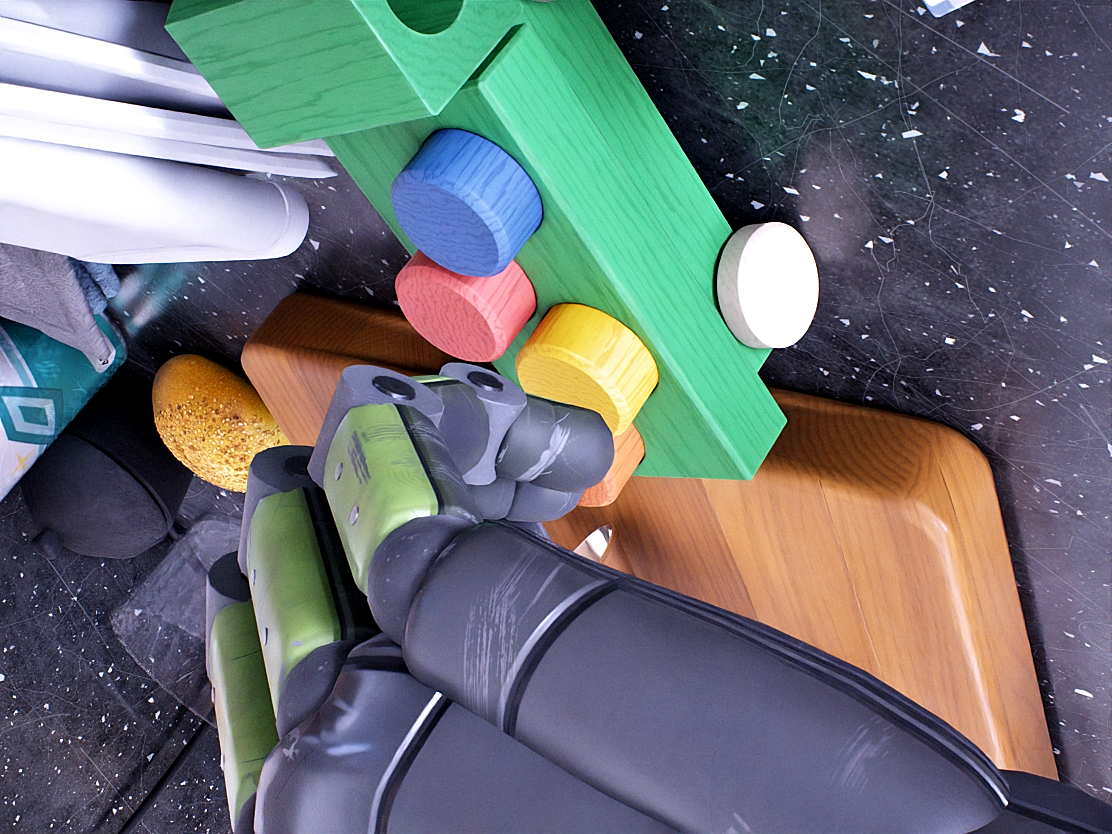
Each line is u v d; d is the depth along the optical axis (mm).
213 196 521
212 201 521
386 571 177
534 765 169
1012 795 160
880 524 499
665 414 457
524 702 168
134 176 488
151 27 484
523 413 228
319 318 637
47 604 902
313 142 532
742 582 571
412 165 407
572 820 166
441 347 459
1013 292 448
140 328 771
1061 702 591
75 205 475
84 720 948
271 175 606
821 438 513
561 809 167
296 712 184
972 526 500
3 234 541
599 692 164
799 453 511
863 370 508
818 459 507
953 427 506
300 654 191
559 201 410
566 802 167
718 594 586
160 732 1005
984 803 157
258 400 739
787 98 438
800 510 516
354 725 177
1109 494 490
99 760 967
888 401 513
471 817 169
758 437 461
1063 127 397
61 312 704
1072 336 449
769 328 464
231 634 226
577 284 432
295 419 665
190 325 739
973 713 554
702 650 165
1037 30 380
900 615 532
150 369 801
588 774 166
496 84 395
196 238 529
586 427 232
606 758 164
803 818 157
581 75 430
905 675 559
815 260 481
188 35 410
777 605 570
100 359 775
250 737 206
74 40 420
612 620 167
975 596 513
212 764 1054
